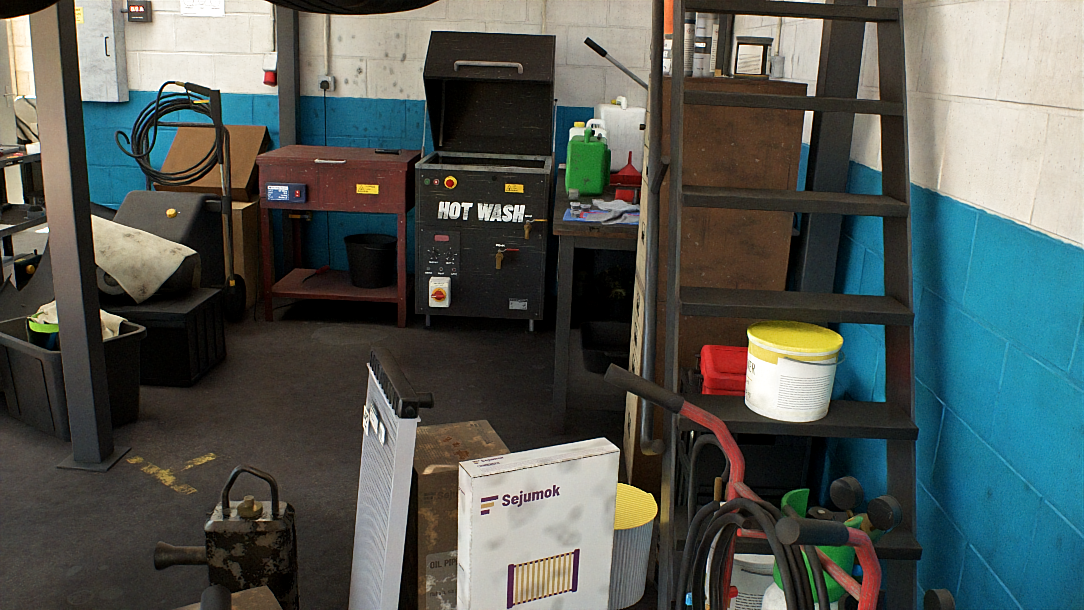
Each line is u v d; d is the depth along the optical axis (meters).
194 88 4.083
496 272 4.488
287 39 4.873
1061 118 1.570
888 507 1.369
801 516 1.324
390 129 5.121
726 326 2.771
